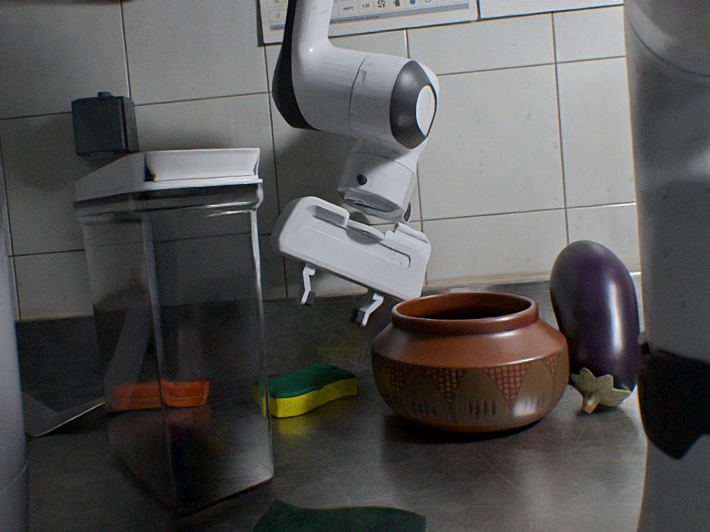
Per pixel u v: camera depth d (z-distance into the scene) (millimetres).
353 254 693
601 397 572
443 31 805
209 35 822
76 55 833
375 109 613
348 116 632
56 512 474
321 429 595
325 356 796
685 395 288
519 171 810
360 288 829
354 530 366
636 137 344
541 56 801
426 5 801
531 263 815
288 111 665
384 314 789
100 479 526
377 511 386
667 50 291
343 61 633
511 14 794
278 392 638
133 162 418
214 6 820
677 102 326
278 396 632
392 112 607
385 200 689
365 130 637
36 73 837
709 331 279
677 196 291
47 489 516
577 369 583
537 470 473
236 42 821
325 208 672
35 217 848
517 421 529
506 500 433
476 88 807
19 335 816
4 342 390
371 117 619
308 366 729
